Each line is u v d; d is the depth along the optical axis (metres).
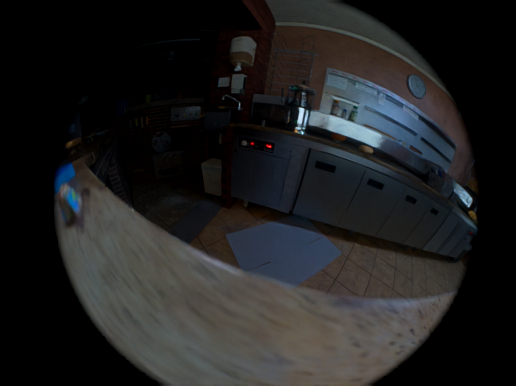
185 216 1.269
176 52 0.762
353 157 0.876
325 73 1.108
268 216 1.479
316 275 0.952
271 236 1.240
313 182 1.071
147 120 1.209
